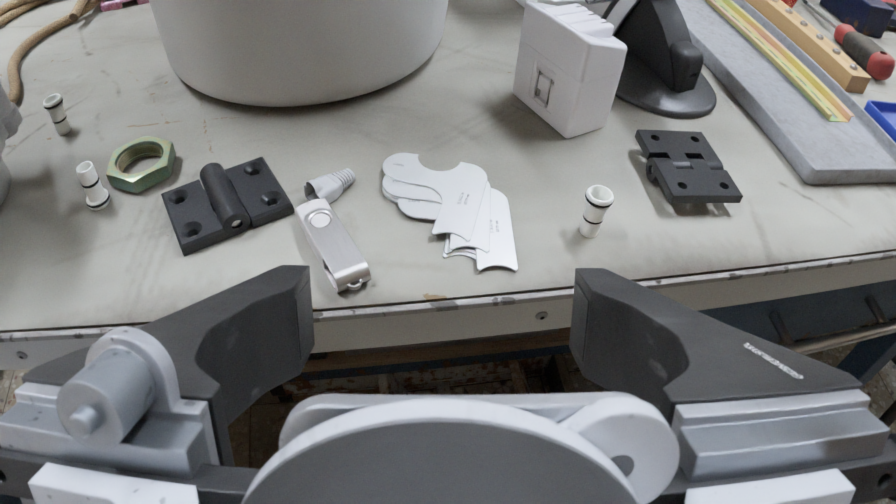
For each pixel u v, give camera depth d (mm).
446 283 285
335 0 315
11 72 392
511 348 1009
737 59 479
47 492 72
